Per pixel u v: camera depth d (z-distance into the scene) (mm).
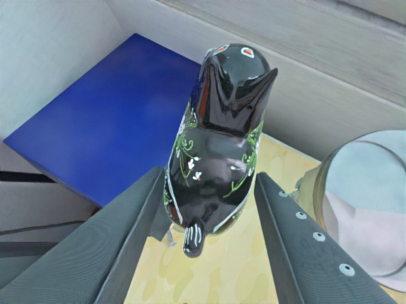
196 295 283
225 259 288
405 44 174
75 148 264
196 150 93
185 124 103
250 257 286
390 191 126
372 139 137
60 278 55
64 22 294
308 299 54
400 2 159
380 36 178
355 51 202
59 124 277
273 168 305
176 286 287
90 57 357
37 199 735
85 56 348
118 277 62
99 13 334
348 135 315
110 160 262
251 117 85
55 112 284
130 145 273
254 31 246
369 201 125
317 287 55
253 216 295
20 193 662
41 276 56
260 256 285
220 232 103
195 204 94
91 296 53
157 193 102
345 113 274
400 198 124
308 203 155
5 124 289
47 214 815
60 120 279
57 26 288
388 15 170
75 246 65
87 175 250
